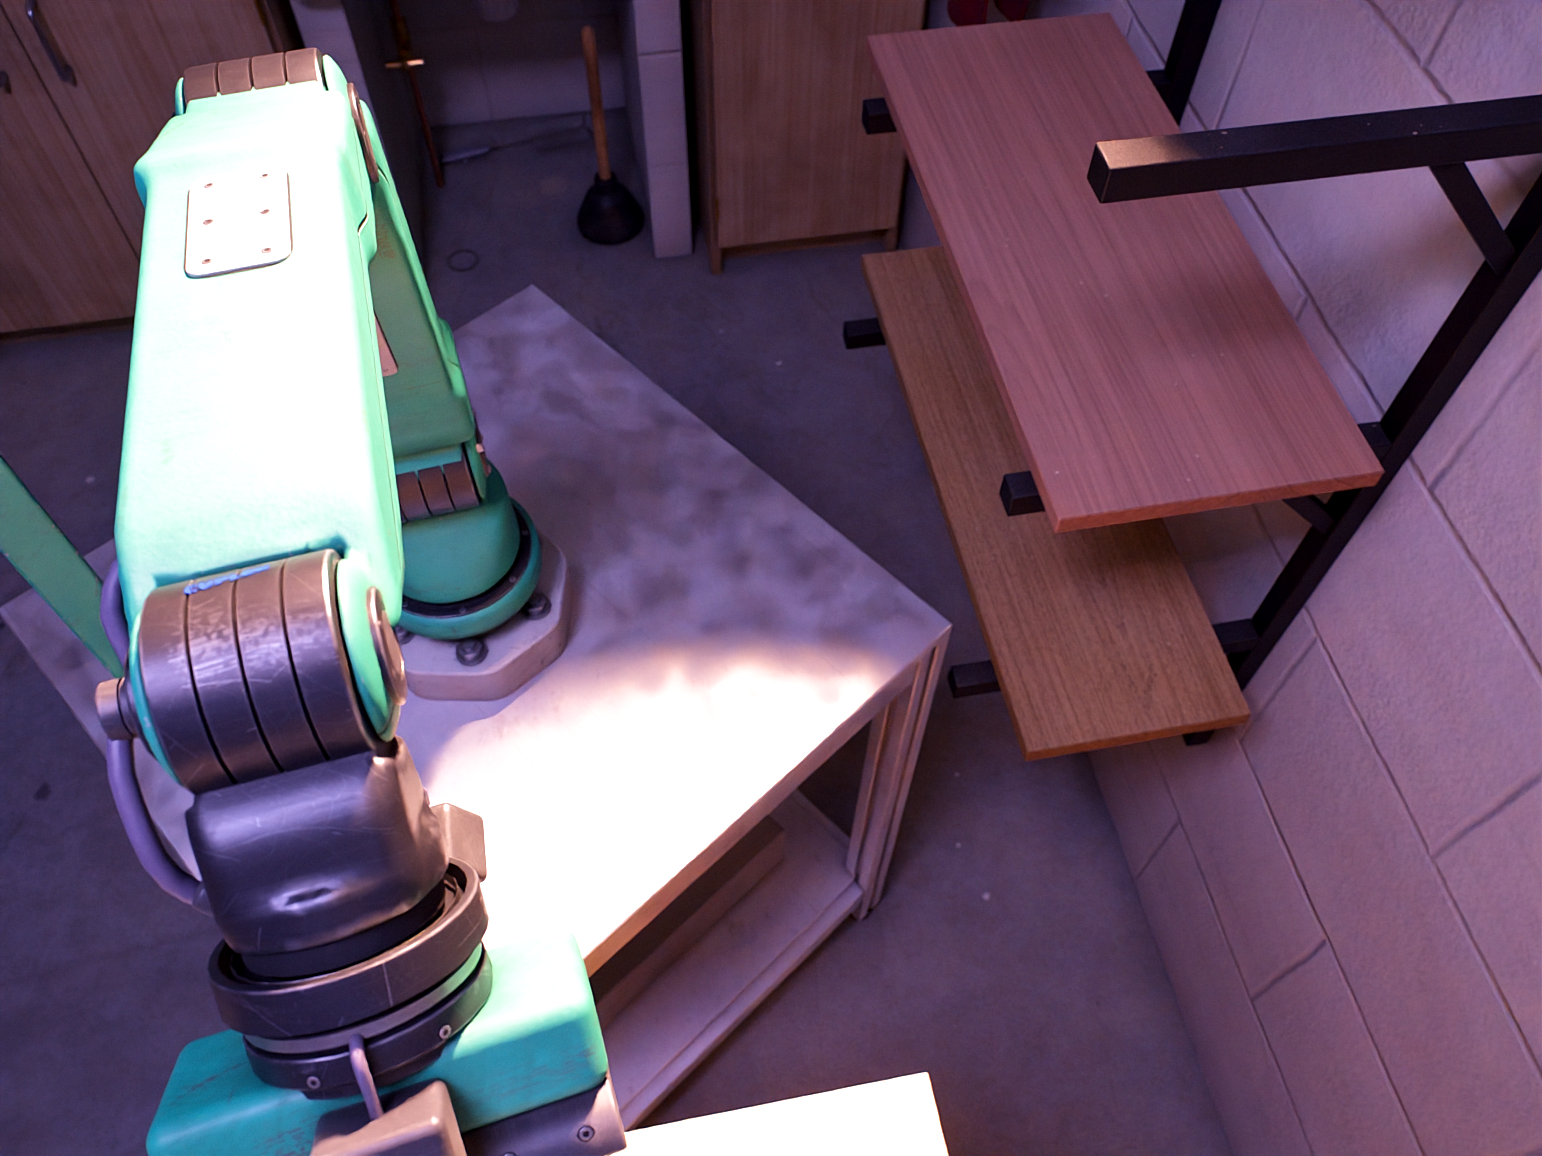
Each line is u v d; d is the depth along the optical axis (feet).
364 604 0.972
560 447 3.796
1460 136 2.293
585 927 2.956
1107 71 3.921
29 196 6.381
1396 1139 3.753
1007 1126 5.004
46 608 3.439
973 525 4.110
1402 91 3.031
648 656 3.382
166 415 1.108
